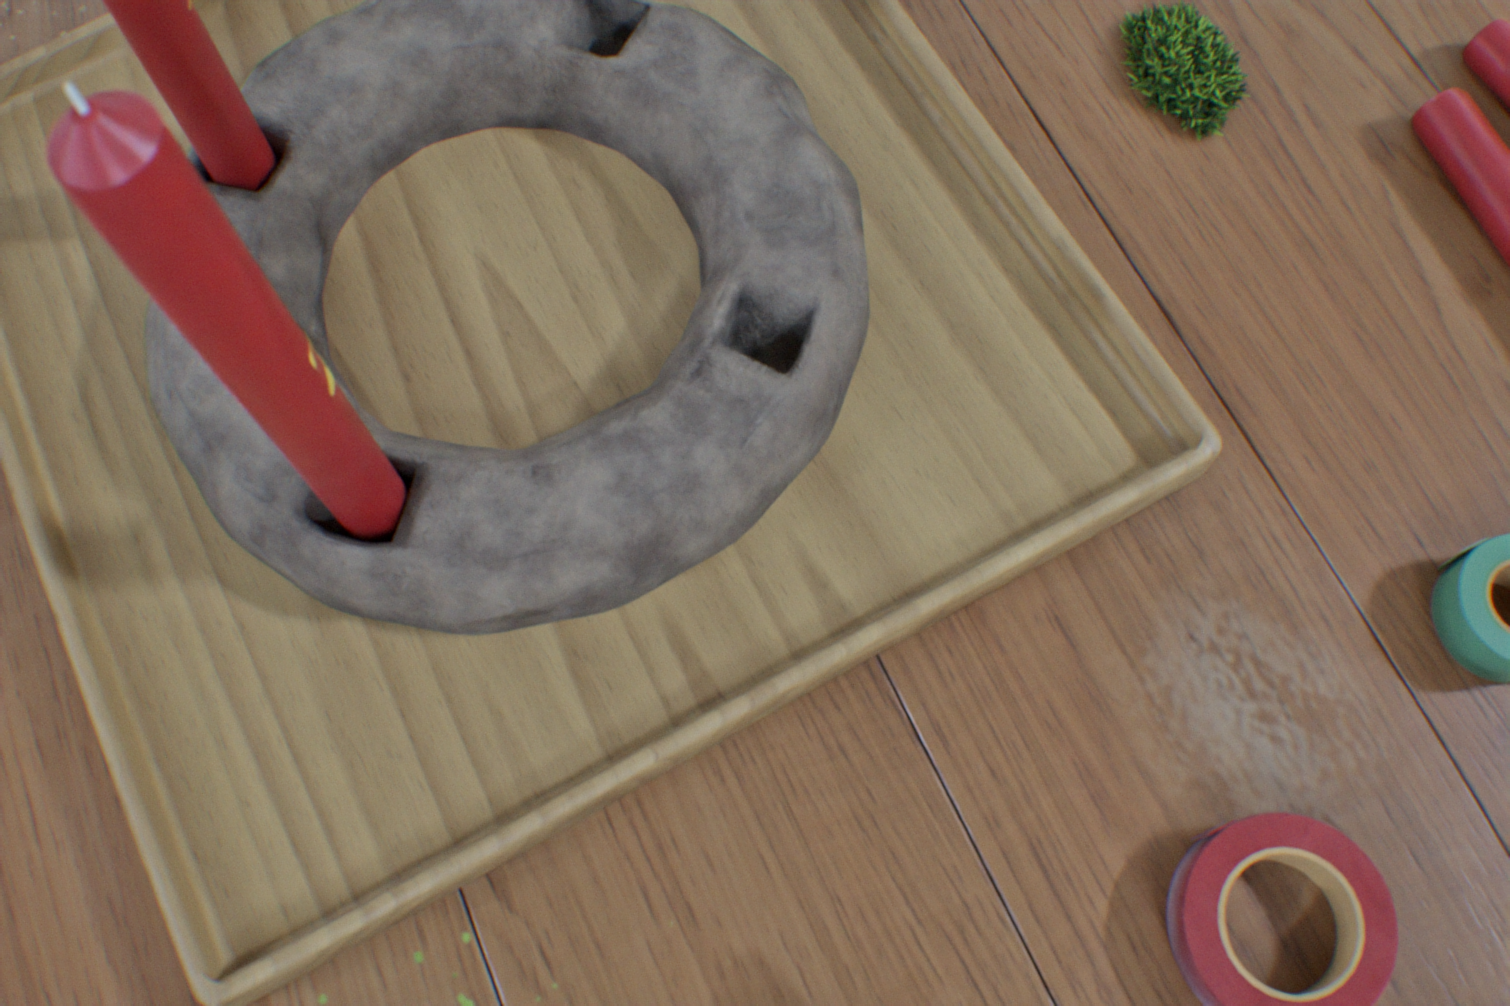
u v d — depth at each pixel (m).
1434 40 0.517
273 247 0.451
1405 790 0.412
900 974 0.395
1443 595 0.425
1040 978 0.395
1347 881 0.387
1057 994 0.393
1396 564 0.439
